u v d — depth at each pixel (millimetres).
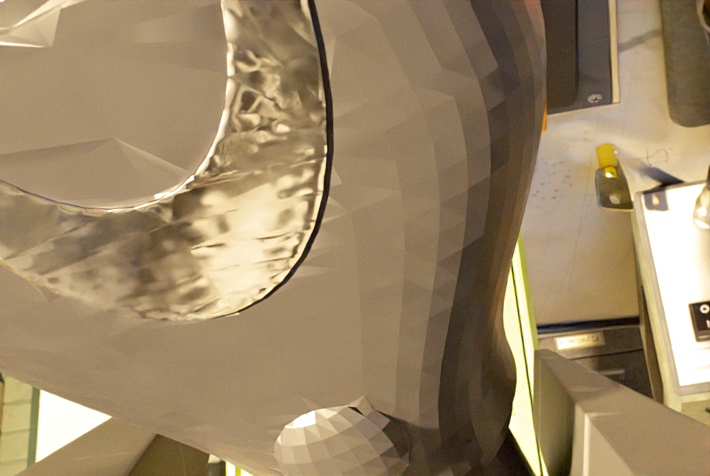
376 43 79
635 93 552
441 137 83
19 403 2799
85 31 79
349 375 98
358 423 100
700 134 589
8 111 83
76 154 84
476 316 97
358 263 90
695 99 533
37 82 81
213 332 94
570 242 688
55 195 87
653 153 603
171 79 80
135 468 106
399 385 99
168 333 95
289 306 93
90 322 94
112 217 87
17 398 2802
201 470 130
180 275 90
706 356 565
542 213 653
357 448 101
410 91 81
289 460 103
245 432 103
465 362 101
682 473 96
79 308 93
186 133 83
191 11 77
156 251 89
